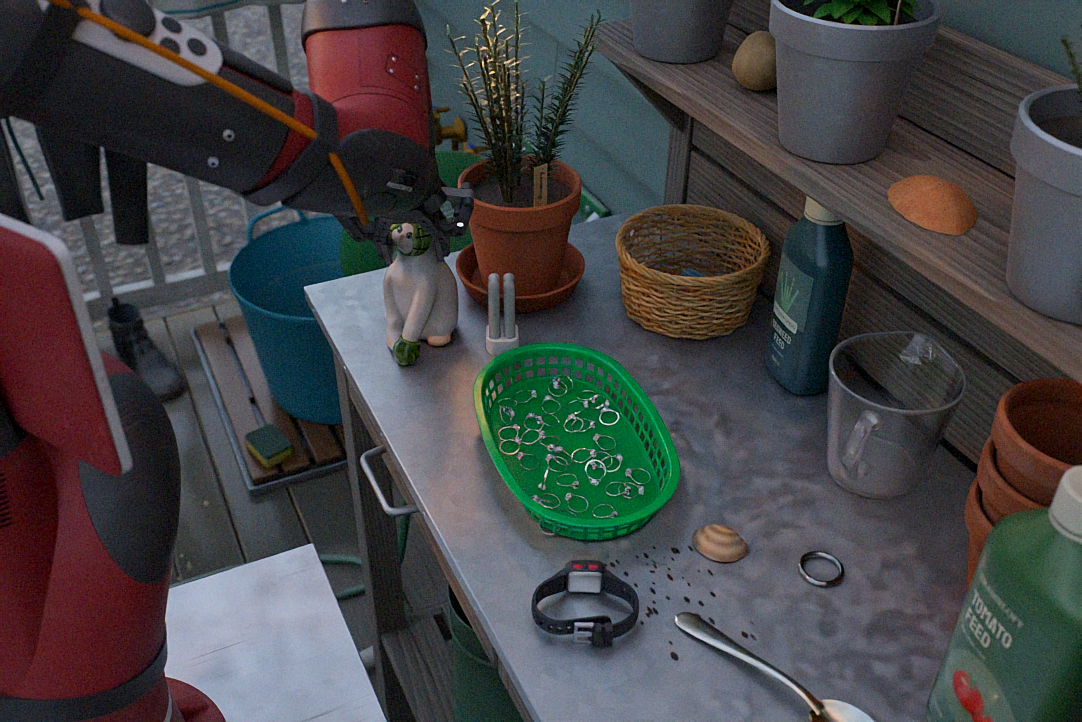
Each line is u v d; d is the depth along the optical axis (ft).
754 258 3.857
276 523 6.936
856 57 2.697
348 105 2.359
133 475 2.400
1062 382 2.563
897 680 2.579
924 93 3.095
